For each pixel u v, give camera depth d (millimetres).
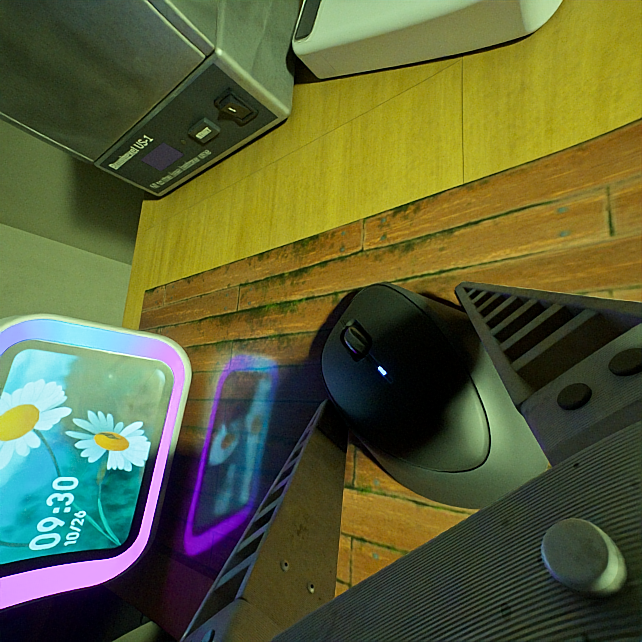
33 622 597
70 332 239
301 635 54
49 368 235
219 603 103
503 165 165
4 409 227
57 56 235
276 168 270
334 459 147
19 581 231
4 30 231
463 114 183
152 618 256
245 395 242
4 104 277
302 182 249
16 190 935
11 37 233
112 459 247
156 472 257
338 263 214
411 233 187
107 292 1298
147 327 345
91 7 208
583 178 144
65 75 246
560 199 148
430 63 201
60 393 237
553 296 81
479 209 167
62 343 242
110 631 670
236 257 280
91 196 929
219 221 304
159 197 386
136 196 915
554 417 54
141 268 380
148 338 257
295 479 125
